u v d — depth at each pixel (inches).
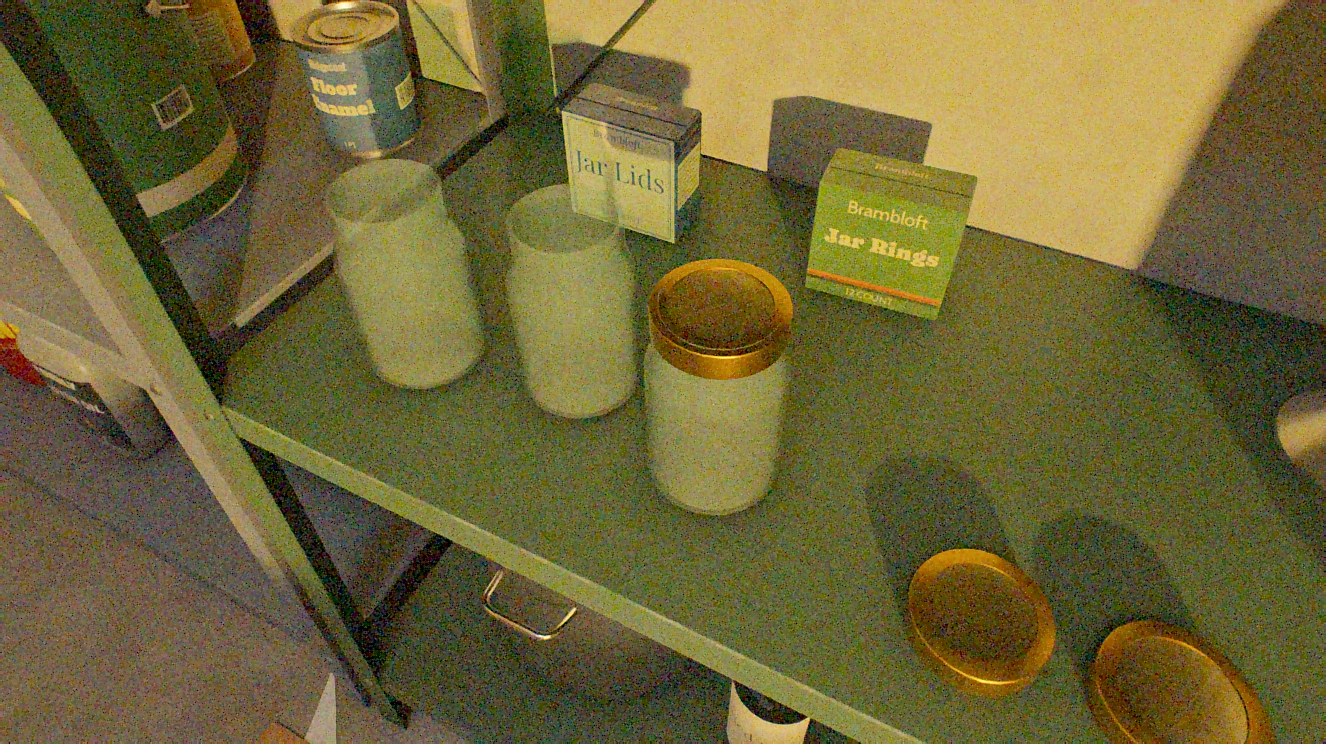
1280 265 22.34
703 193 27.12
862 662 16.12
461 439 20.02
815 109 25.81
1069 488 18.91
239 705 35.94
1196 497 18.70
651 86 28.11
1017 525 18.24
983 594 16.42
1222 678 15.22
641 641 28.28
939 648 15.66
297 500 26.26
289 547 25.66
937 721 15.32
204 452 23.55
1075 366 21.56
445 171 29.23
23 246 25.38
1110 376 21.30
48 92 16.09
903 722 15.32
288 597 29.84
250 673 36.93
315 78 26.88
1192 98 20.76
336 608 27.91
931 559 17.00
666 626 16.90
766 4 24.41
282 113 30.80
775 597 17.07
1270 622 16.63
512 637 32.29
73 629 38.48
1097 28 20.76
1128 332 22.42
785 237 25.45
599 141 24.04
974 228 25.90
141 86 22.79
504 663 32.34
